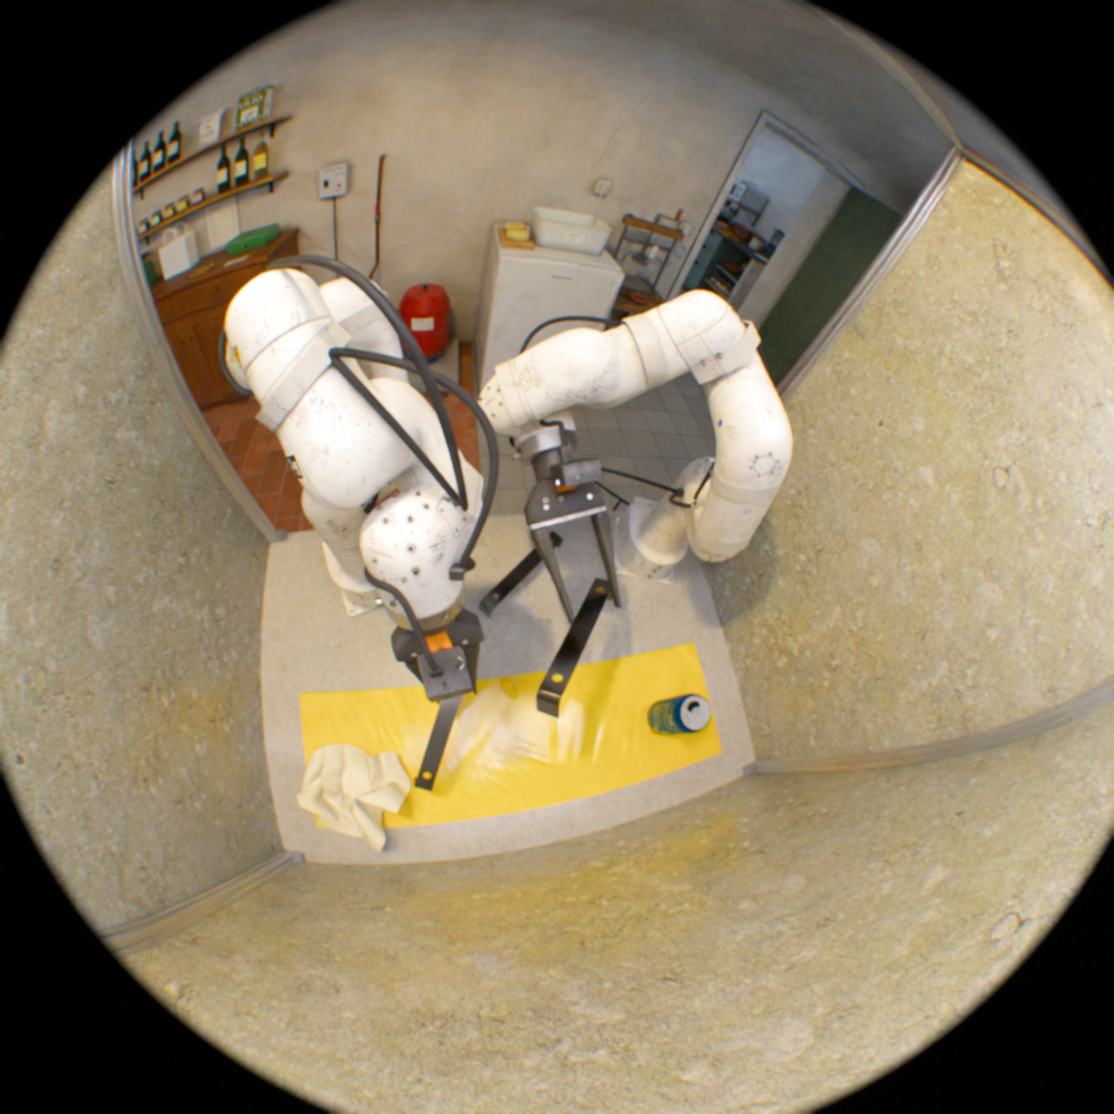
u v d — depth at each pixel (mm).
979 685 241
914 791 238
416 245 1421
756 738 635
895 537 371
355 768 466
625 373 353
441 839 454
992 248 106
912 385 306
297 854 354
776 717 588
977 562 256
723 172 1185
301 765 440
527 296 1377
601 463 1917
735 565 694
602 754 578
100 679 127
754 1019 66
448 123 811
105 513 156
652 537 669
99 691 122
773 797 437
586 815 525
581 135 995
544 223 1184
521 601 665
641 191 1334
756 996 86
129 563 196
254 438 1467
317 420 197
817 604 508
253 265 877
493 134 927
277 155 586
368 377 344
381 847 384
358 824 407
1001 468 211
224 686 360
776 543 587
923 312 252
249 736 391
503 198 1289
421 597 282
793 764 515
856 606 437
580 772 556
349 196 1013
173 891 95
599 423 2052
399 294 1668
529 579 687
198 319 929
